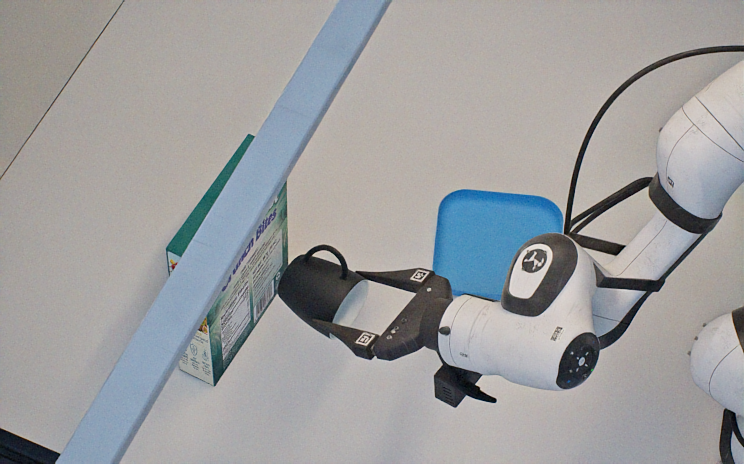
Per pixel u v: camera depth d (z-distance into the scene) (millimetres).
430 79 2916
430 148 2846
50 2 2733
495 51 2949
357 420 2594
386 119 2872
